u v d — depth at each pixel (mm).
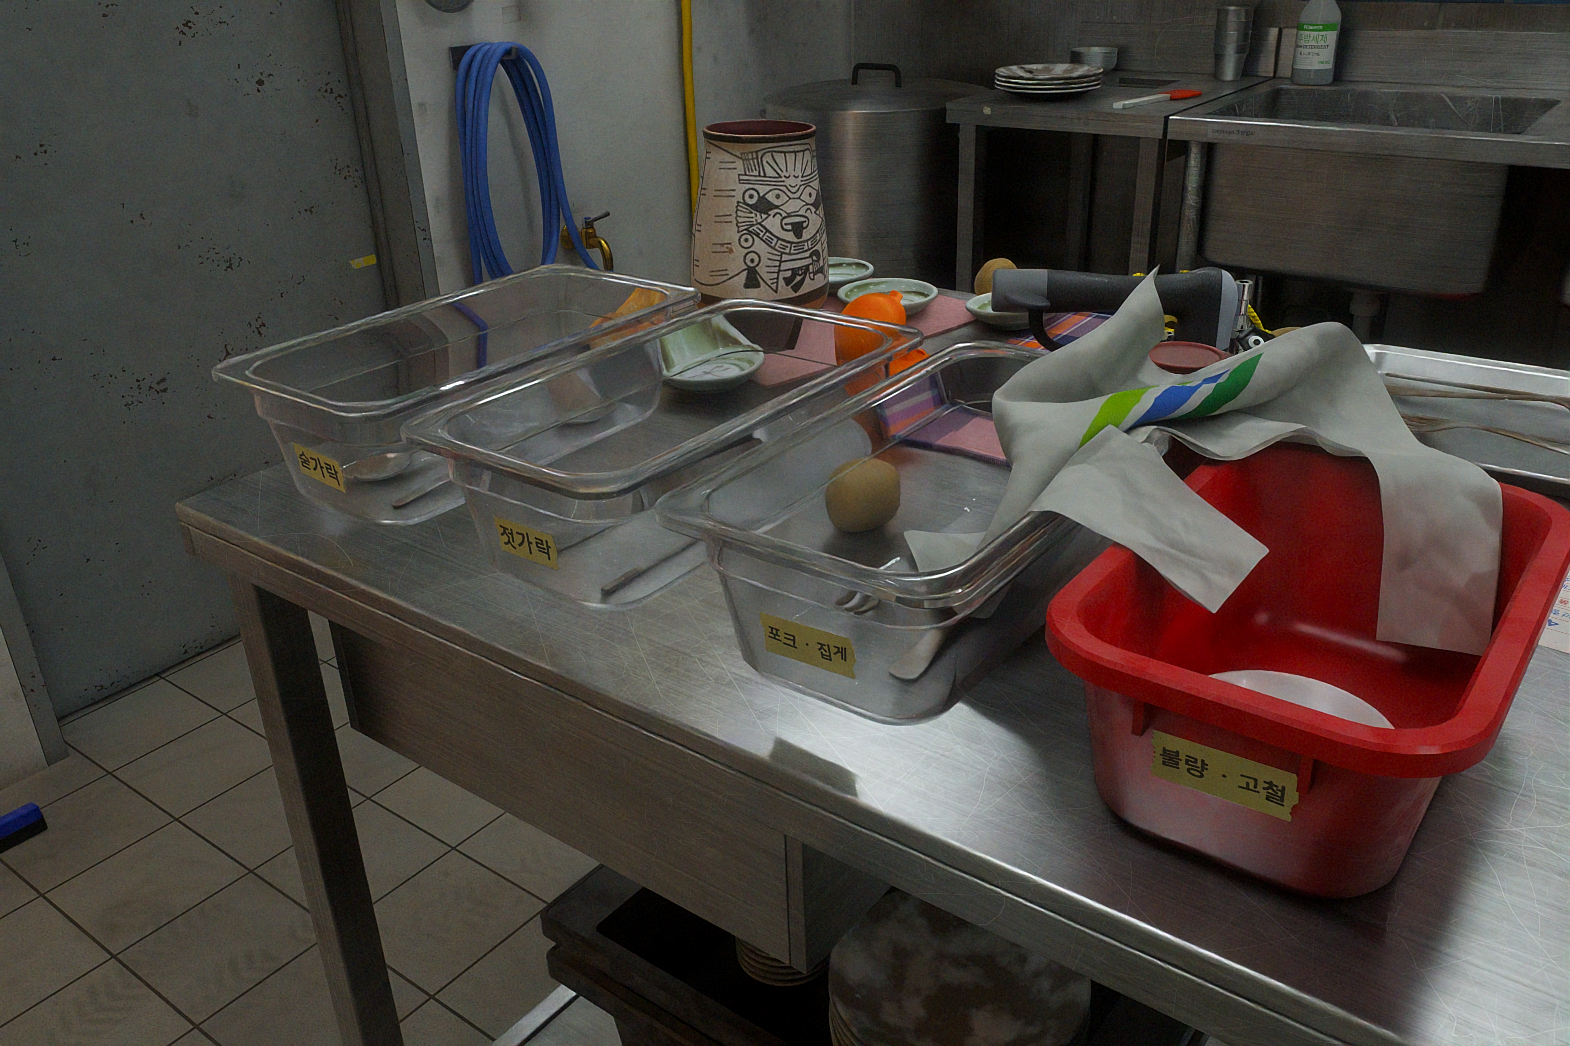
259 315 2295
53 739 2064
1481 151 2015
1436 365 1039
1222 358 811
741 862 750
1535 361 2621
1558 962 479
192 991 1623
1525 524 606
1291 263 2304
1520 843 539
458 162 2427
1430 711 622
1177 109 2361
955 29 3128
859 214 2755
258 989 1622
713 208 1103
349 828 1034
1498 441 921
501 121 2485
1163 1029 1032
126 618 2231
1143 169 2381
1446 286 2163
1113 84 2781
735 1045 1048
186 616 2321
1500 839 542
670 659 694
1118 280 947
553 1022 1302
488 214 2379
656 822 788
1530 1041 447
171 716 2189
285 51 2217
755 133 1159
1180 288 935
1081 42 2933
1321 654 671
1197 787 510
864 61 3314
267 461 2378
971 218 2637
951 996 1152
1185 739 502
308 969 1650
